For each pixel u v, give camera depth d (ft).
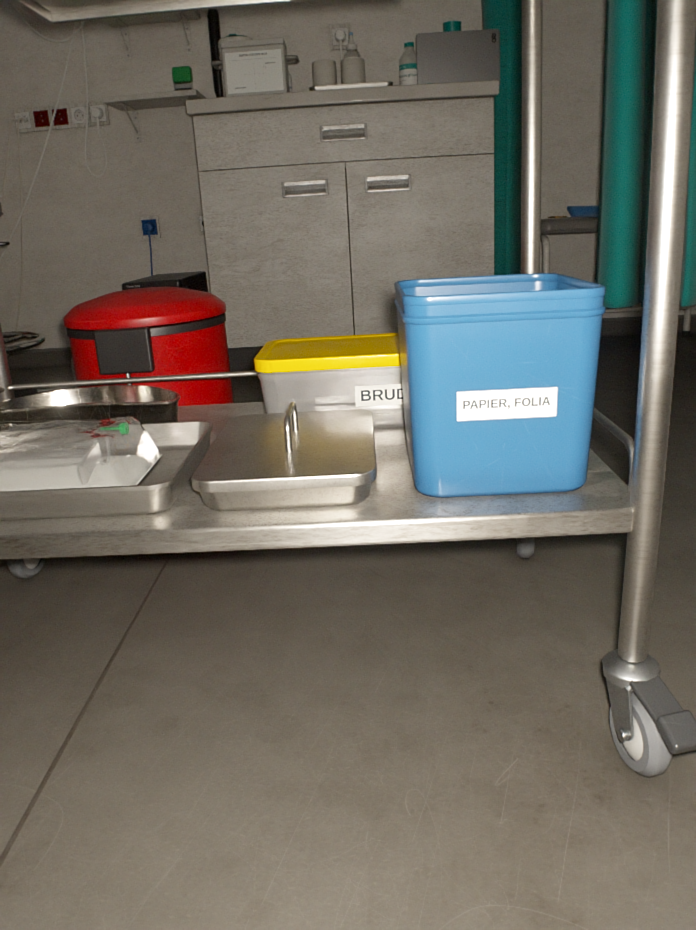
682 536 3.444
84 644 2.827
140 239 8.761
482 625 2.805
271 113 6.876
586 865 1.723
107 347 3.304
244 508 1.975
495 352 1.832
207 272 8.876
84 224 8.713
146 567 3.462
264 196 7.123
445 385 1.865
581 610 2.863
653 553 1.860
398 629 2.814
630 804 1.897
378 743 2.197
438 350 1.833
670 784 1.953
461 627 2.801
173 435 2.572
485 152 6.954
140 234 8.742
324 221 7.190
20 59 8.122
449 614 2.898
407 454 2.381
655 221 1.613
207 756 2.181
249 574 3.335
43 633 2.921
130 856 1.827
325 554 3.493
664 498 3.908
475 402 1.878
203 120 6.905
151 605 3.103
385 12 7.918
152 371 3.343
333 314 7.484
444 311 1.798
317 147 6.969
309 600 3.073
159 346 3.380
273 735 2.259
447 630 2.786
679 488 4.032
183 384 3.482
